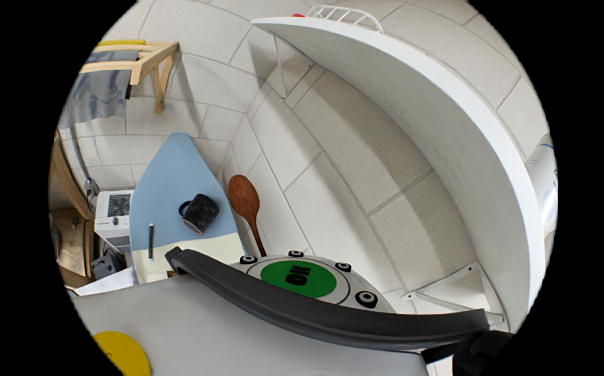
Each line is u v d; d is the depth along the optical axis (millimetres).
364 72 150
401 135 259
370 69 125
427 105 85
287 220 498
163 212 319
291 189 478
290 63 452
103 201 313
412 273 249
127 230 403
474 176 75
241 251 429
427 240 233
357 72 174
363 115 310
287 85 467
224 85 481
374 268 311
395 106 171
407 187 262
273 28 195
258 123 591
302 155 440
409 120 164
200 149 703
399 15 158
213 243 384
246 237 708
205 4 133
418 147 231
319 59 280
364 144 317
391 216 287
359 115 316
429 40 144
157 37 137
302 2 249
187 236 340
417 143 218
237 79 488
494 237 64
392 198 285
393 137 271
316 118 398
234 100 574
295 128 453
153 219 287
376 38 69
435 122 94
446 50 127
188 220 310
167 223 314
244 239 726
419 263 241
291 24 127
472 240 153
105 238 301
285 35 215
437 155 152
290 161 474
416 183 249
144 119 356
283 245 521
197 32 219
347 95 328
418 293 220
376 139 297
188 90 403
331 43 126
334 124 363
